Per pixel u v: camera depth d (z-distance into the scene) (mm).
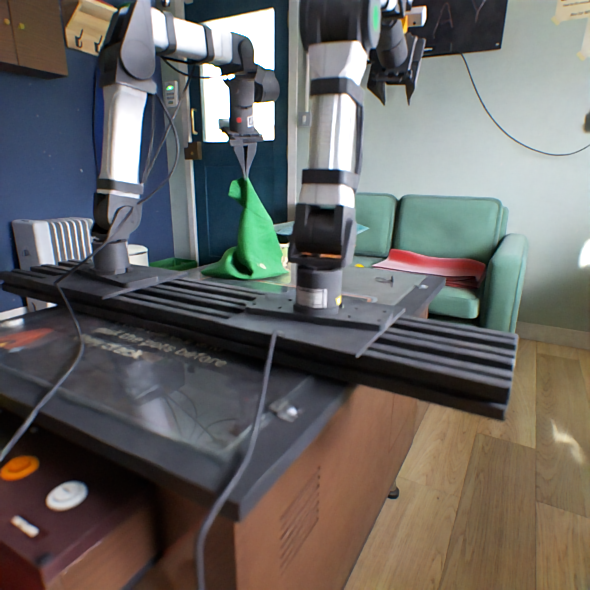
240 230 985
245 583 411
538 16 1979
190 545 418
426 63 2256
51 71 2238
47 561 327
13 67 2137
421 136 2367
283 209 2923
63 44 2270
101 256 744
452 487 1232
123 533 391
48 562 327
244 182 984
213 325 578
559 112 2038
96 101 2654
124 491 402
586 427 1540
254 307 582
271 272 981
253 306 587
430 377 442
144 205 3180
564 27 1945
